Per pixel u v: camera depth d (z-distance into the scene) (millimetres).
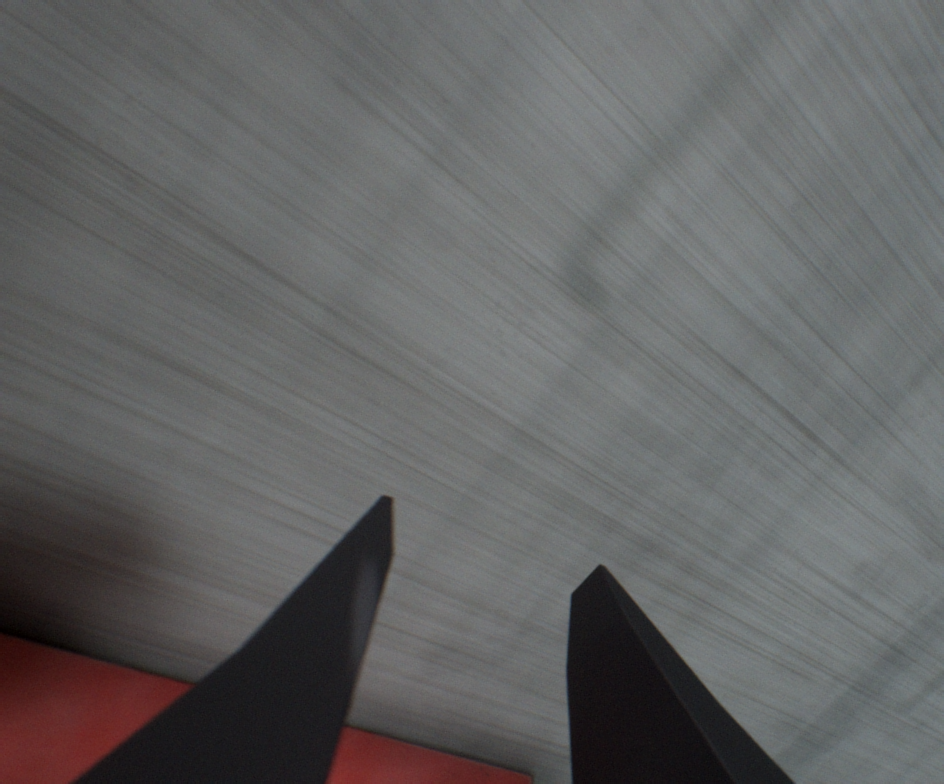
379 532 70
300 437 230
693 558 313
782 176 233
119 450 215
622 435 268
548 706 336
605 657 94
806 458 302
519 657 313
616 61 200
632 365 253
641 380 257
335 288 209
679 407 269
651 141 214
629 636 92
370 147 193
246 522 240
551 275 227
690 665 352
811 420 292
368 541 67
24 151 171
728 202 232
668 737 81
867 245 256
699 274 242
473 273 219
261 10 171
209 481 229
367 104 188
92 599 238
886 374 291
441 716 318
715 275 244
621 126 209
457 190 205
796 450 298
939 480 335
